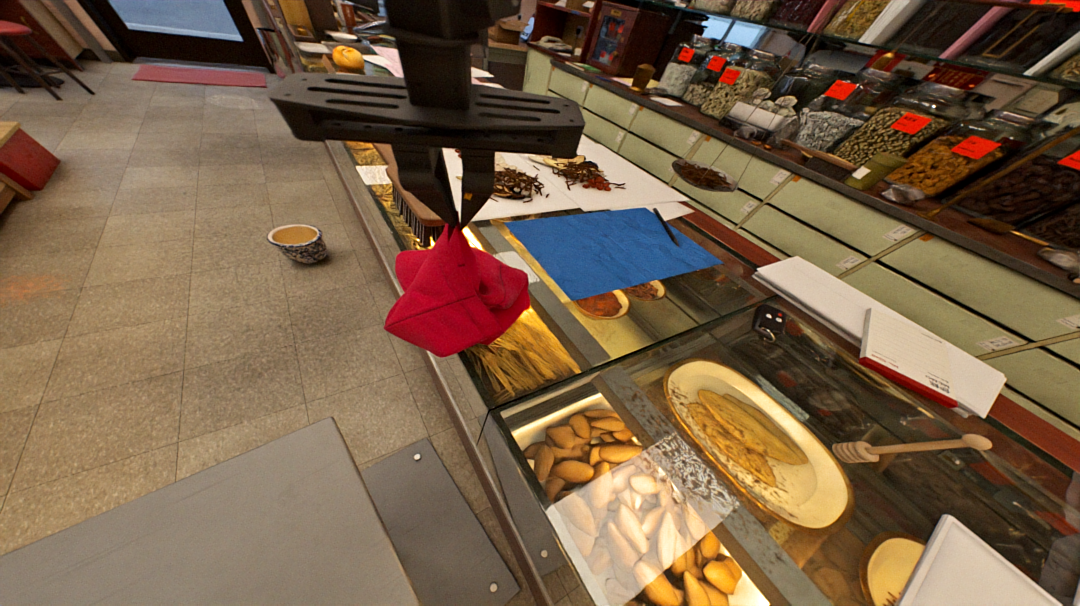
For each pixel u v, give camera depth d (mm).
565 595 456
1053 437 363
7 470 804
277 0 1140
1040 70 900
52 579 230
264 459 303
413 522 859
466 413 612
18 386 938
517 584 806
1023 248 968
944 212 1101
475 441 577
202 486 281
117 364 1029
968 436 223
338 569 259
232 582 244
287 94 148
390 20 129
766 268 497
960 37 1008
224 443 924
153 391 990
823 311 437
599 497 352
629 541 332
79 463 837
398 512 869
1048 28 880
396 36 127
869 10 1127
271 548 261
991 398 369
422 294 271
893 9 1048
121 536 251
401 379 1158
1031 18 897
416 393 1129
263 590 243
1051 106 1038
